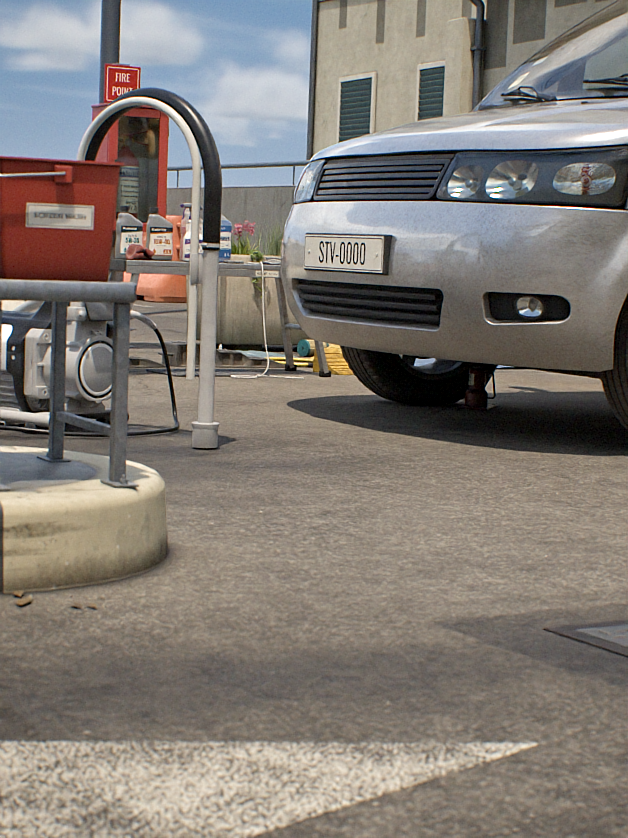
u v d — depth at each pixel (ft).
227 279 31.065
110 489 10.004
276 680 7.761
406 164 17.993
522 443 17.957
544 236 16.565
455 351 17.497
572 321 16.569
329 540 11.533
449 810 6.047
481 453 16.911
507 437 18.489
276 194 51.904
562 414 21.449
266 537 11.554
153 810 5.892
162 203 30.552
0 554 9.397
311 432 18.219
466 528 12.263
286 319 26.865
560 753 6.795
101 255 10.075
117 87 30.838
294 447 16.797
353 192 18.722
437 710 7.361
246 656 8.192
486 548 11.462
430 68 66.123
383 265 17.777
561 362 16.795
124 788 6.148
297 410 20.607
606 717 7.355
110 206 10.051
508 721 7.231
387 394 21.877
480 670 8.097
